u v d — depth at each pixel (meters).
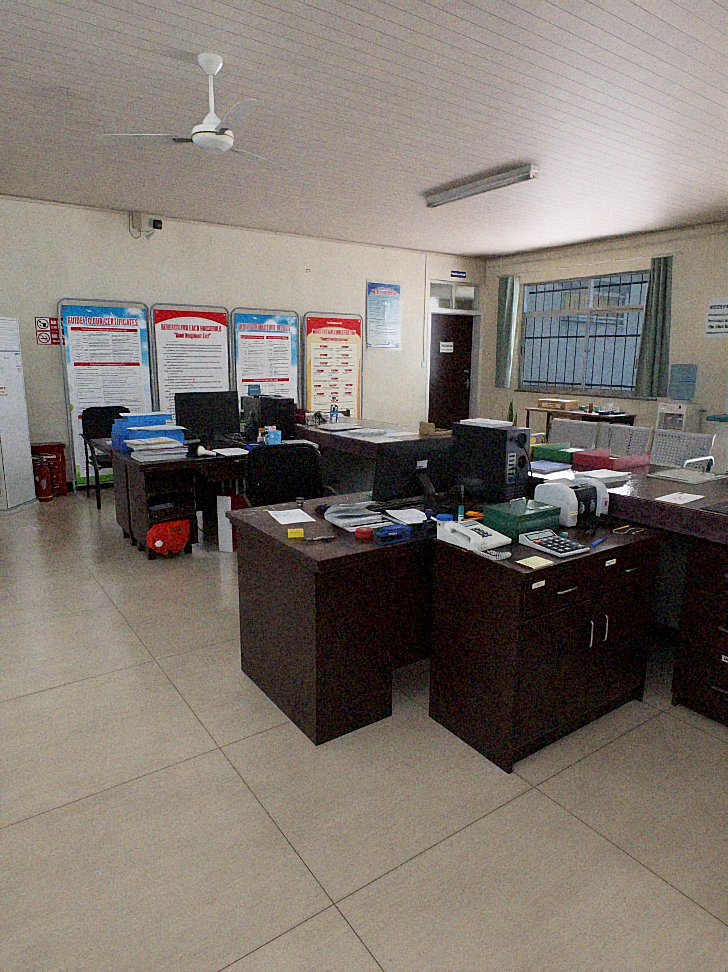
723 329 6.596
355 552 2.155
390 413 8.686
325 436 4.543
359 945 1.515
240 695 2.619
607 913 1.609
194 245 6.744
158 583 3.885
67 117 3.806
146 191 5.531
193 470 4.292
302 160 4.606
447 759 2.217
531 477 2.988
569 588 2.156
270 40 2.849
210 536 4.894
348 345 7.904
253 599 2.623
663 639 3.160
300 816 1.936
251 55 2.994
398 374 8.650
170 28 2.752
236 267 7.055
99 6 2.583
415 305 8.616
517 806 1.988
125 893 1.655
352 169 4.818
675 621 3.105
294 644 2.342
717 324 6.640
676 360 7.050
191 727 2.392
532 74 3.168
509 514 2.339
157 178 5.116
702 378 6.833
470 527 2.329
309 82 3.285
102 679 2.737
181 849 1.803
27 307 5.940
